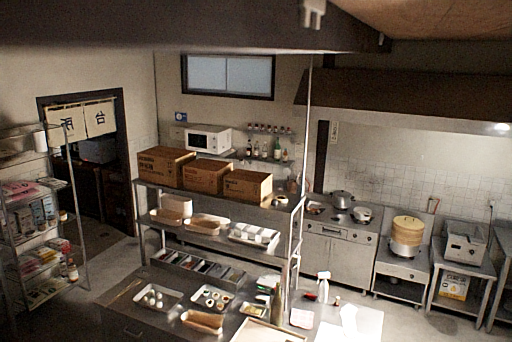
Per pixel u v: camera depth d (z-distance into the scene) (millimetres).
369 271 3563
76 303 3546
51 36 237
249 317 2213
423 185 3679
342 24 1108
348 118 3096
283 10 622
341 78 3260
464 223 3500
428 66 3353
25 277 3401
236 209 4030
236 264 4258
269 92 4121
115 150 5254
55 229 3626
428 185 3659
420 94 2943
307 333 2122
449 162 3518
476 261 3195
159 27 333
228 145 4378
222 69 4332
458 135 3416
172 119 4768
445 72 3310
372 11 1119
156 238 4795
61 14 241
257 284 2415
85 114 3828
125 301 2356
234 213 4065
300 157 4159
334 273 3736
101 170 4984
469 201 3541
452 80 2929
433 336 3228
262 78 4118
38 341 3086
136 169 4624
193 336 2082
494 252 3583
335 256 3673
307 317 2236
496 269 3622
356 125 3791
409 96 2962
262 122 4236
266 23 562
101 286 3806
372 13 1176
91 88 3779
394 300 3686
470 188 3503
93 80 3787
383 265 3482
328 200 4117
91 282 3867
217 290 2449
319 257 3755
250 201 2193
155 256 2759
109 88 4006
